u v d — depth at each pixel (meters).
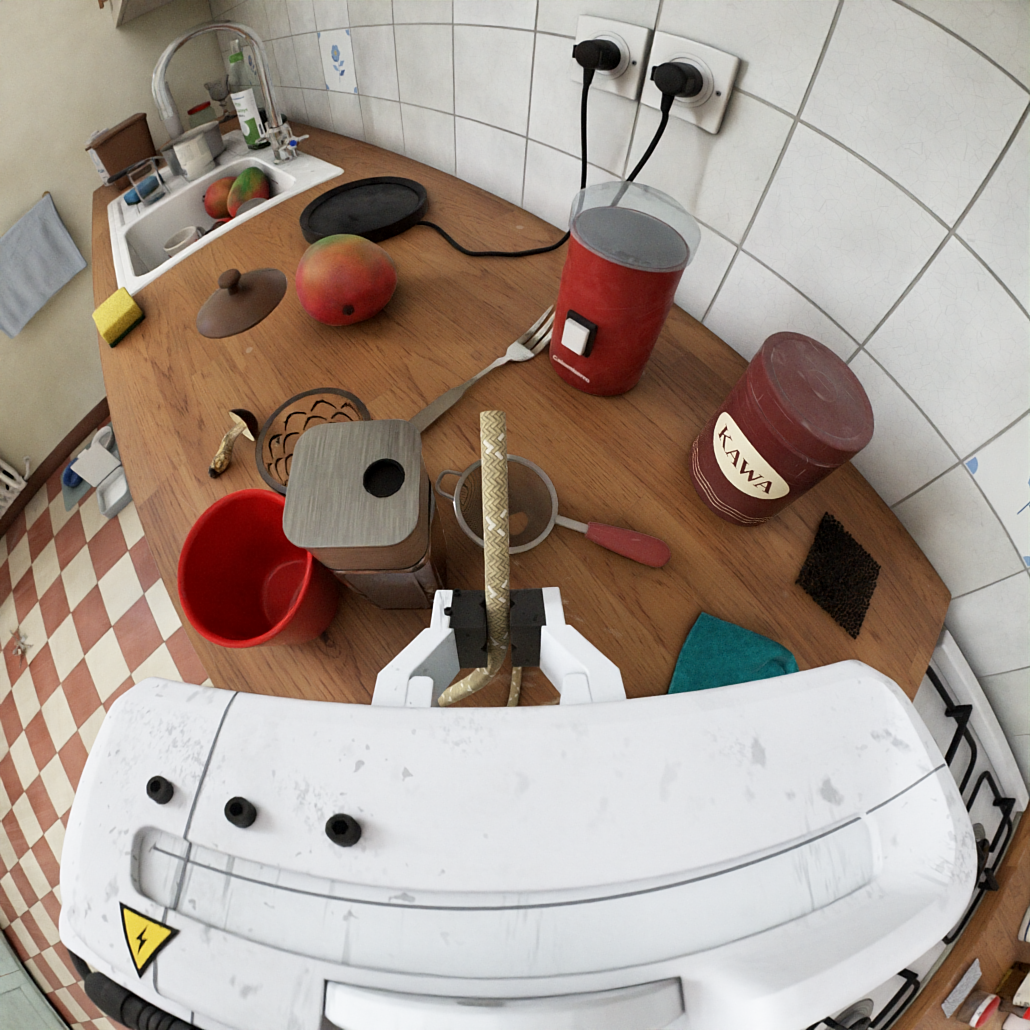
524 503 0.343
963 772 0.282
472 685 0.150
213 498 0.334
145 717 0.072
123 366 0.395
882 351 0.279
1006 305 0.148
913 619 0.313
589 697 0.093
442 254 0.461
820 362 0.246
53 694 0.960
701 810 0.061
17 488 1.077
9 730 0.849
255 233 0.493
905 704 0.067
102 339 0.417
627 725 0.078
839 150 0.189
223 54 0.652
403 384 0.382
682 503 0.349
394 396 0.377
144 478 0.338
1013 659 0.256
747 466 0.281
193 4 0.414
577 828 0.061
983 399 0.209
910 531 0.348
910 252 0.200
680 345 0.418
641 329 0.305
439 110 0.457
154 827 0.052
